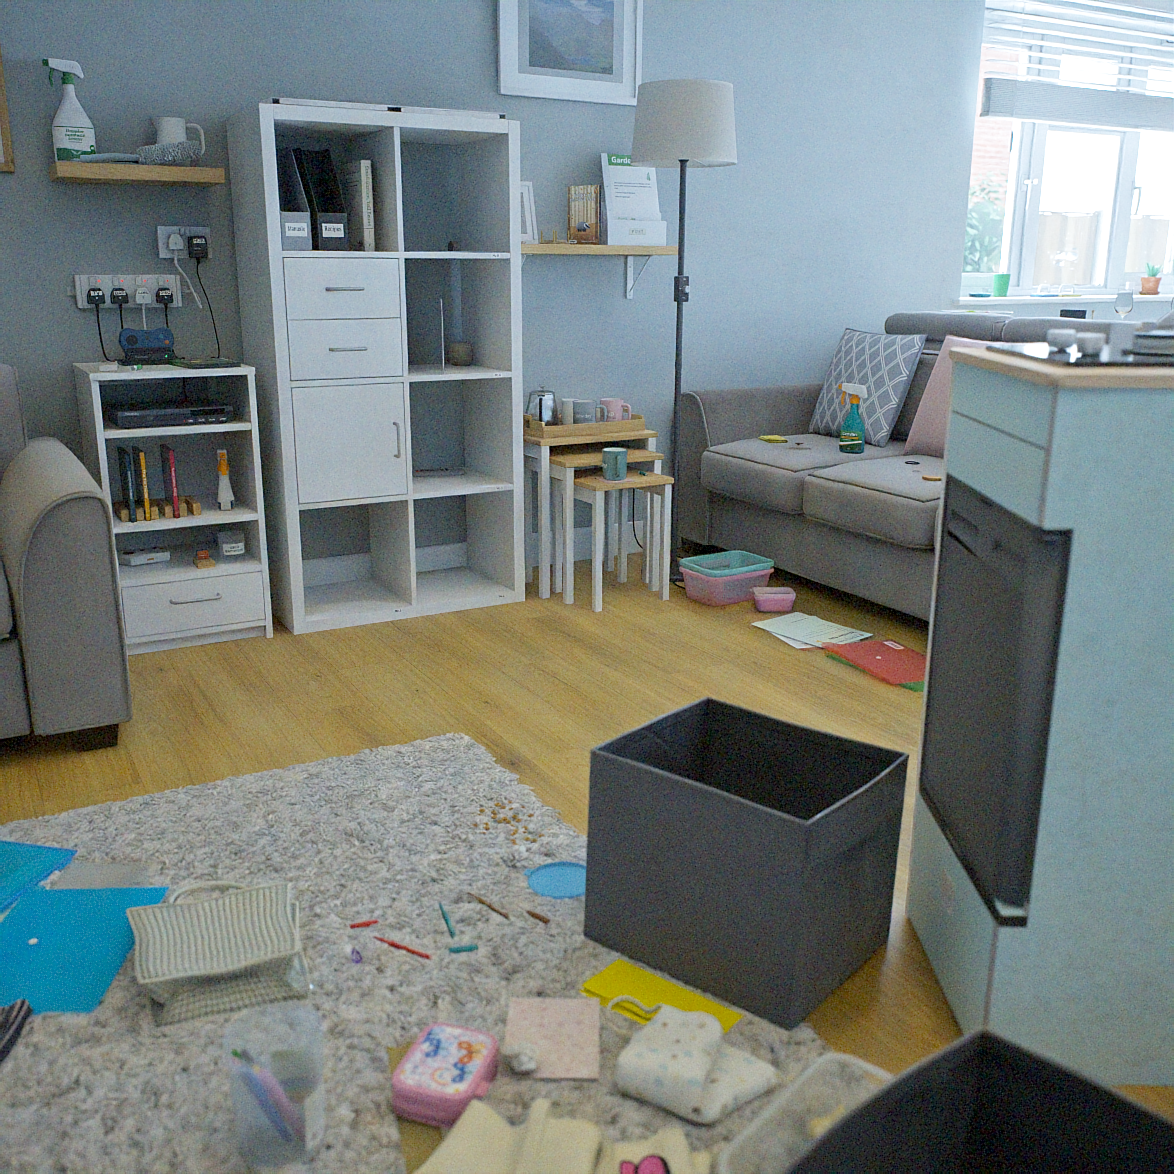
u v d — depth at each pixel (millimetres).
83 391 3178
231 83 3362
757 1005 1656
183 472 3530
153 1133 1431
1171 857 1453
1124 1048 1528
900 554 3387
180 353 3468
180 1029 1628
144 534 3517
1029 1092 1107
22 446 3015
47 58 3128
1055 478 1329
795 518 3794
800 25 4239
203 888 1984
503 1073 1532
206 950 1751
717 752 2022
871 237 4627
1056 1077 1084
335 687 2996
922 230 4745
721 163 3849
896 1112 1068
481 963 1777
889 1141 1069
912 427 3833
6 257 3190
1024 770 1453
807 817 1927
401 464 3461
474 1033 1553
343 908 1927
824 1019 1678
